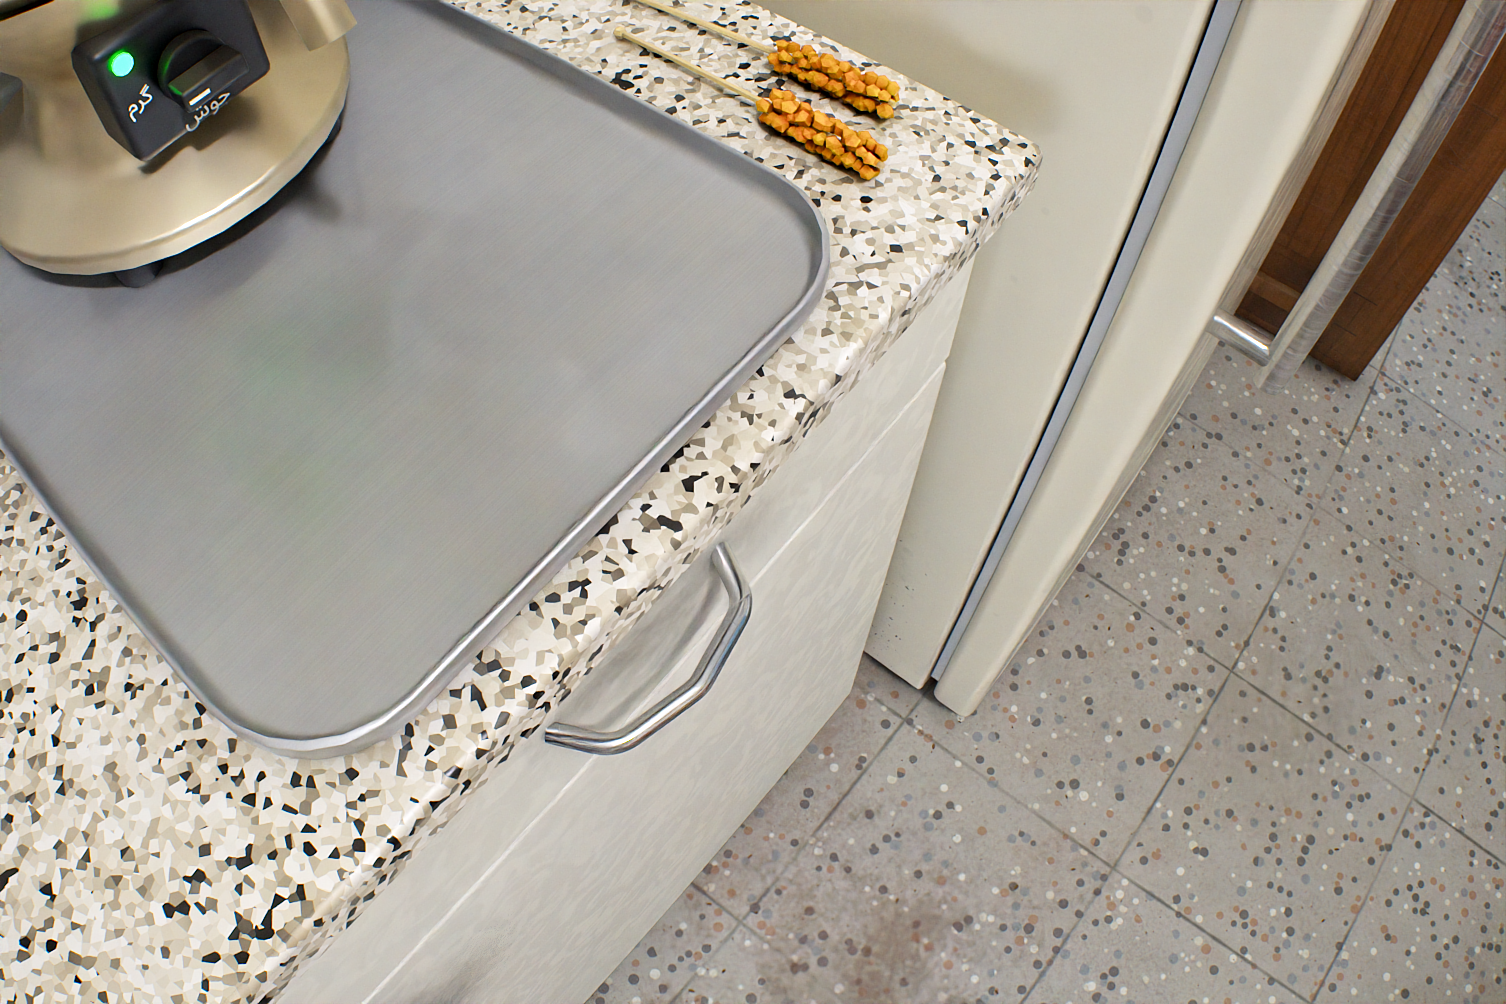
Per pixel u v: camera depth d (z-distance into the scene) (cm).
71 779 32.3
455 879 44.9
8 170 41.5
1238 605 129.0
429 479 38.1
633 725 43.3
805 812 117.3
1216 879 111.1
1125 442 68.2
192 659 34.4
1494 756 116.1
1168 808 115.9
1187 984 105.0
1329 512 135.6
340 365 40.8
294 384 40.4
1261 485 138.1
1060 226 59.1
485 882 48.7
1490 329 152.7
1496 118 103.3
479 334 41.5
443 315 42.0
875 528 74.0
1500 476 138.0
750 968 108.2
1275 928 107.5
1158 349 60.3
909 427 65.0
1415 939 105.0
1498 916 105.2
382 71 50.3
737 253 43.4
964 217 44.8
